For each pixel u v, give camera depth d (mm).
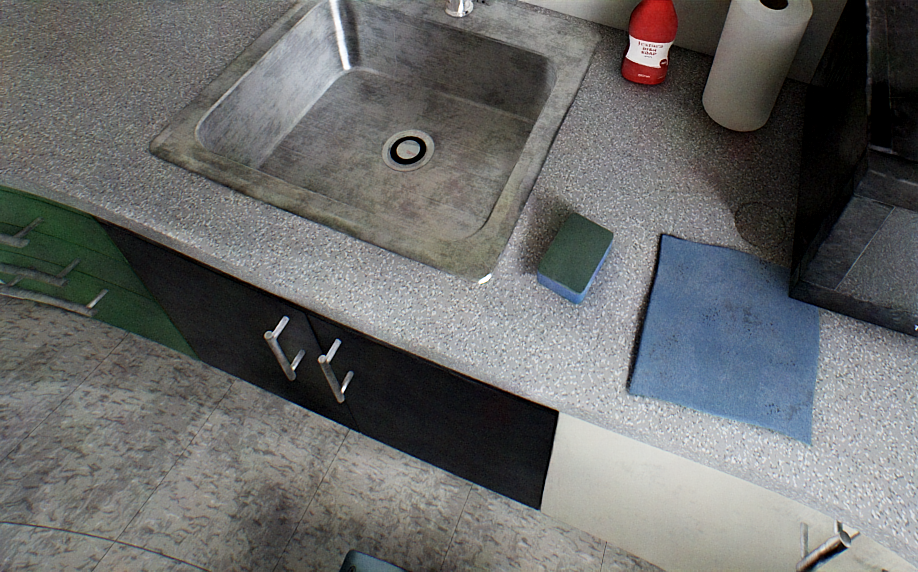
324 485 1361
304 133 1171
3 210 1113
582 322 794
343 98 1240
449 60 1217
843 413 735
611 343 777
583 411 725
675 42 1192
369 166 1131
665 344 778
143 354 1522
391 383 1023
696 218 918
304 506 1335
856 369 775
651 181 958
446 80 1249
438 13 1191
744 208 938
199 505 1337
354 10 1220
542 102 1194
